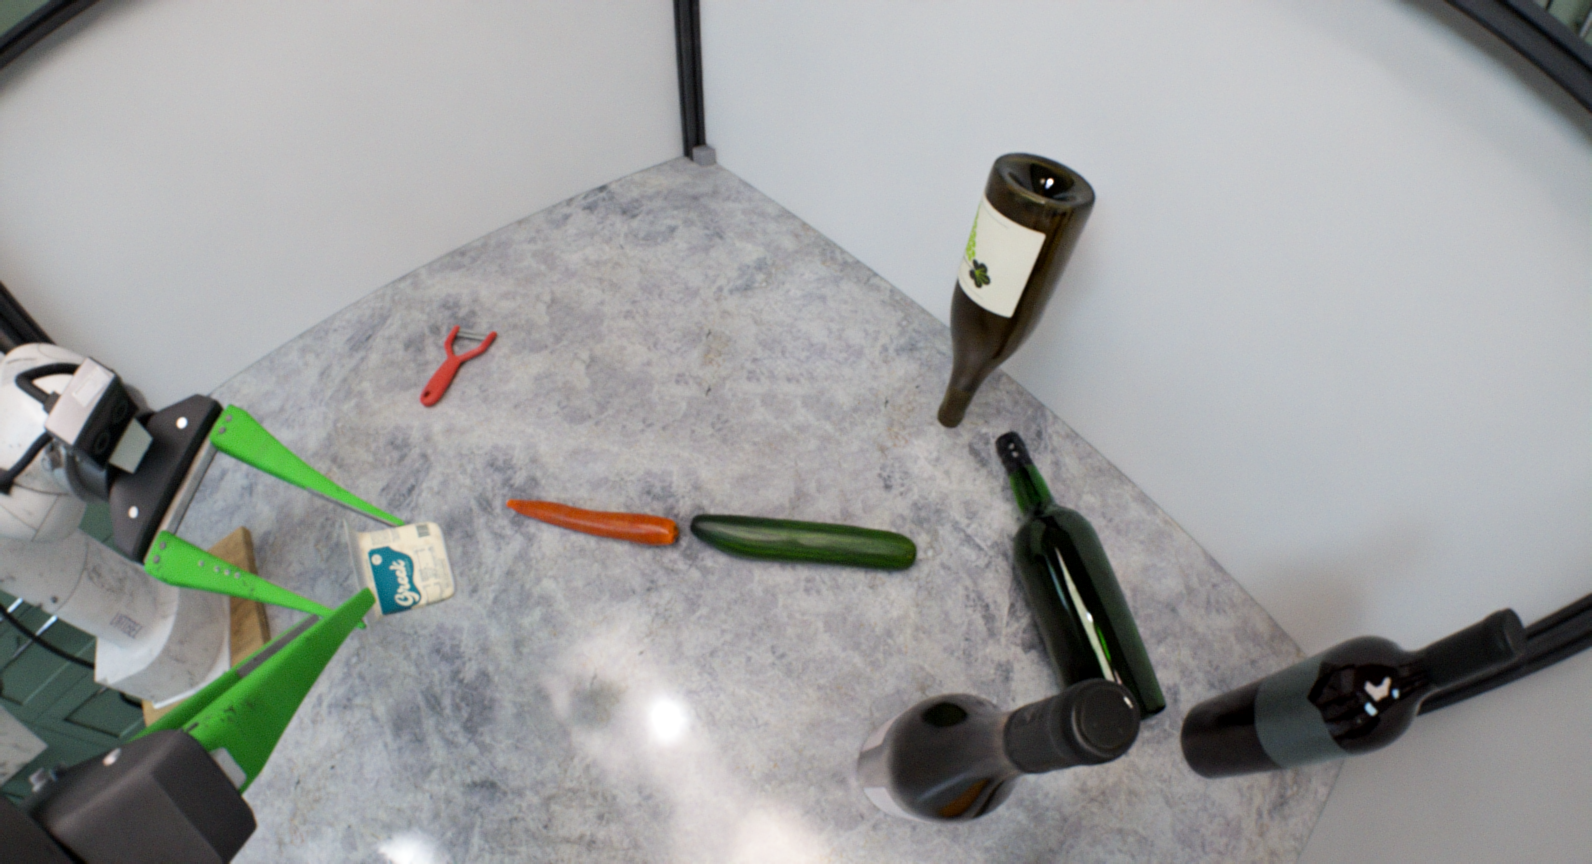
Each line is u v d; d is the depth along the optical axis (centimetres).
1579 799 10.4
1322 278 31.0
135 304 43.6
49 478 16.2
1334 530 38.0
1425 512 29.7
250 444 23.9
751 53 68.0
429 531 25.6
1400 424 29.7
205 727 8.7
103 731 69.8
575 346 64.6
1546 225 15.2
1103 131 39.9
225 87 38.6
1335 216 28.1
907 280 70.3
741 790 39.2
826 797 39.1
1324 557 39.8
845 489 55.2
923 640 46.8
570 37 64.2
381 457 54.4
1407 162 21.9
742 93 74.5
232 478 51.2
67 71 22.9
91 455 15.1
